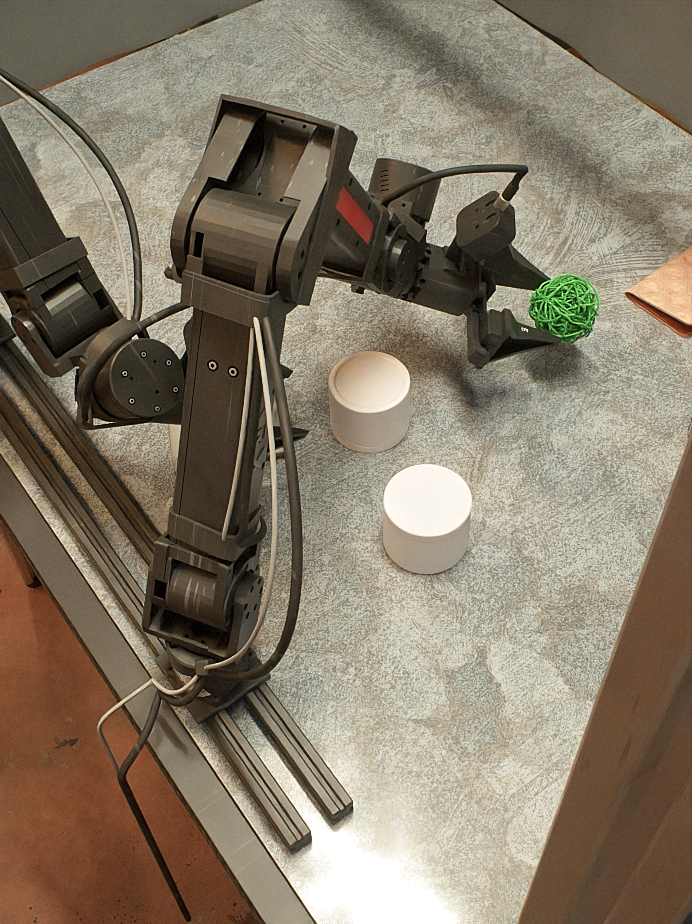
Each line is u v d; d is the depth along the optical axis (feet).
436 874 2.785
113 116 4.629
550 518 3.403
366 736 3.002
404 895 2.757
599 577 3.276
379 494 3.470
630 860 0.957
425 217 3.331
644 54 4.483
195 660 2.840
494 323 3.343
